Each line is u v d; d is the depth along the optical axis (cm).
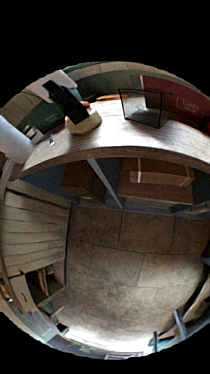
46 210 66.1
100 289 85.7
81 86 12.6
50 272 83.9
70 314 84.0
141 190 48.9
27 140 16.3
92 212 103.1
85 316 79.1
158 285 72.0
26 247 45.1
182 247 74.2
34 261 50.3
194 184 38.6
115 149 12.6
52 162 16.7
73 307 86.6
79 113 8.4
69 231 106.4
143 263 81.8
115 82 11.4
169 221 82.8
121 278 83.8
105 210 100.0
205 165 8.7
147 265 80.4
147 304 68.2
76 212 108.0
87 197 72.9
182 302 53.5
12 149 12.7
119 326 63.5
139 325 57.2
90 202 94.3
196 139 8.7
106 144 12.1
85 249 98.1
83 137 13.9
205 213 65.9
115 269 87.2
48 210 68.4
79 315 81.1
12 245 33.2
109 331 61.5
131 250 87.3
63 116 16.0
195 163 9.8
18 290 23.8
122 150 12.6
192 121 9.1
